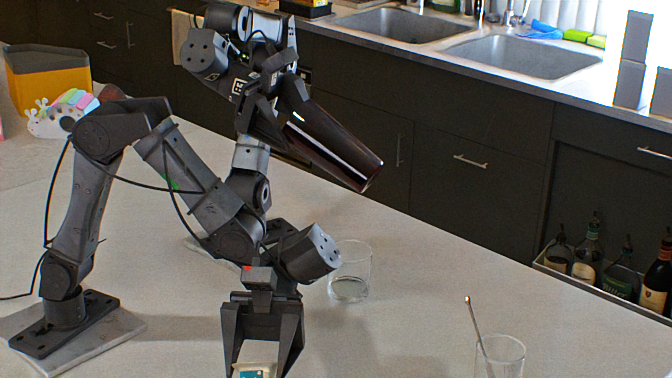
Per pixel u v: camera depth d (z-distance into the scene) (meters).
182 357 1.397
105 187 1.298
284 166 2.082
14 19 4.993
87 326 1.441
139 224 1.802
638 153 2.518
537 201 2.821
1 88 2.544
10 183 1.966
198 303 1.540
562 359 1.413
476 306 1.549
